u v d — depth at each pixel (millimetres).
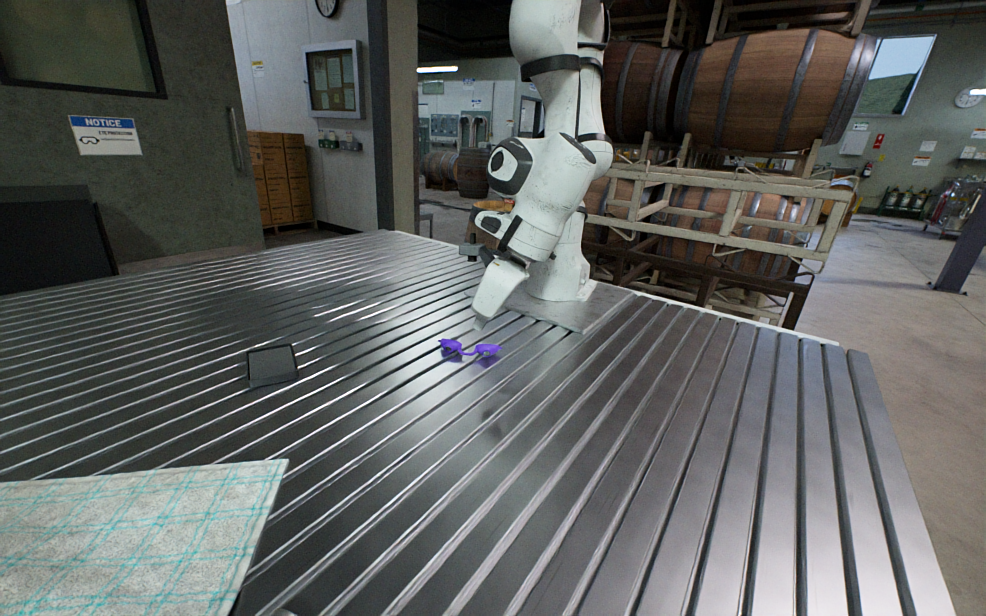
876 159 9060
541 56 634
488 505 448
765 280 1678
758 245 1663
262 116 4988
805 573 387
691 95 2609
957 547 1333
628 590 362
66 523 384
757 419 605
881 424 611
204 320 799
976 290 4119
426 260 1260
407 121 3716
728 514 443
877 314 3311
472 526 425
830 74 2212
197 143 2370
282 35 4343
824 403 654
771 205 2589
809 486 488
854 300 3606
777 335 918
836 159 9435
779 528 431
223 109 2432
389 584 355
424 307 920
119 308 833
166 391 587
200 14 2225
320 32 4009
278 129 4877
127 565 350
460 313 901
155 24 2086
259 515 405
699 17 3191
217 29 2305
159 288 934
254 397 584
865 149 9113
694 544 407
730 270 1754
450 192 8735
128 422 525
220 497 422
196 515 401
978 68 7894
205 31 2263
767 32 2425
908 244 6222
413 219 4115
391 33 3334
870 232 7053
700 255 2845
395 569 367
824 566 394
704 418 619
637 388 663
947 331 3060
